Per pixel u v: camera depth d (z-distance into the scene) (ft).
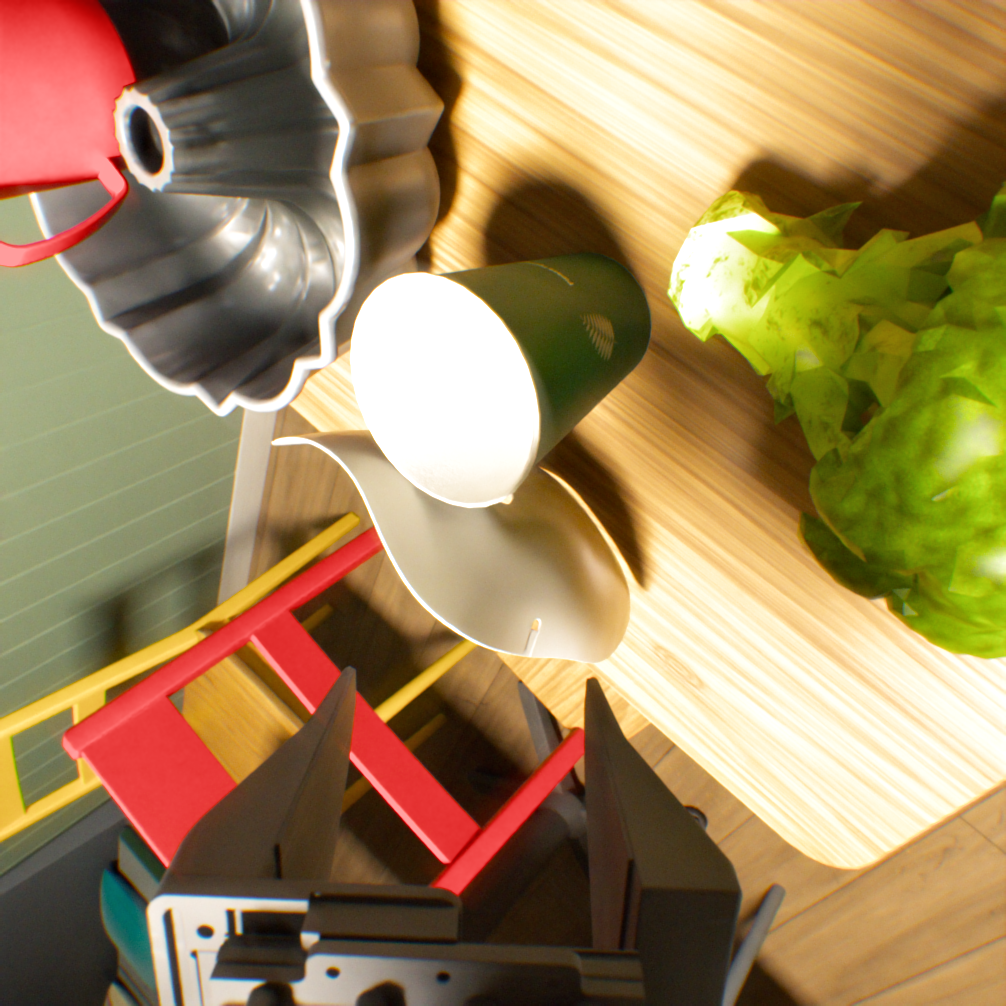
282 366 1.437
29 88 1.163
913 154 0.924
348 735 0.767
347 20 1.018
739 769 1.464
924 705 1.194
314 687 2.985
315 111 1.323
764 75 0.983
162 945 0.545
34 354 4.240
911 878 4.441
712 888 0.552
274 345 1.544
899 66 0.899
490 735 6.276
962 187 0.909
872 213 0.973
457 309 1.173
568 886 6.480
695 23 1.005
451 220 1.351
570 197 1.203
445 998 0.506
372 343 1.090
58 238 1.235
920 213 0.943
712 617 1.361
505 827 2.906
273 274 1.640
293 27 1.324
